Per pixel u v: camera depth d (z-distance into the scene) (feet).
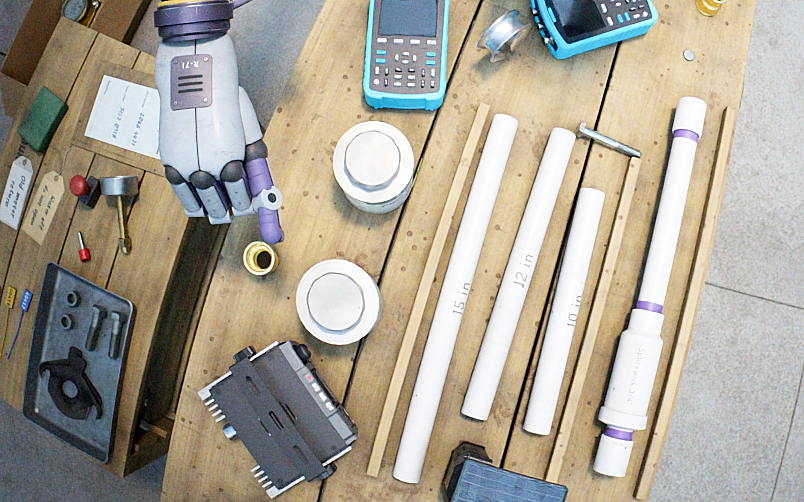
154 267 2.404
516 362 1.908
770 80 5.618
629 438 1.825
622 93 2.309
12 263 2.092
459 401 1.815
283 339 1.704
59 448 2.846
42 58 2.437
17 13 3.635
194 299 3.127
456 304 1.832
